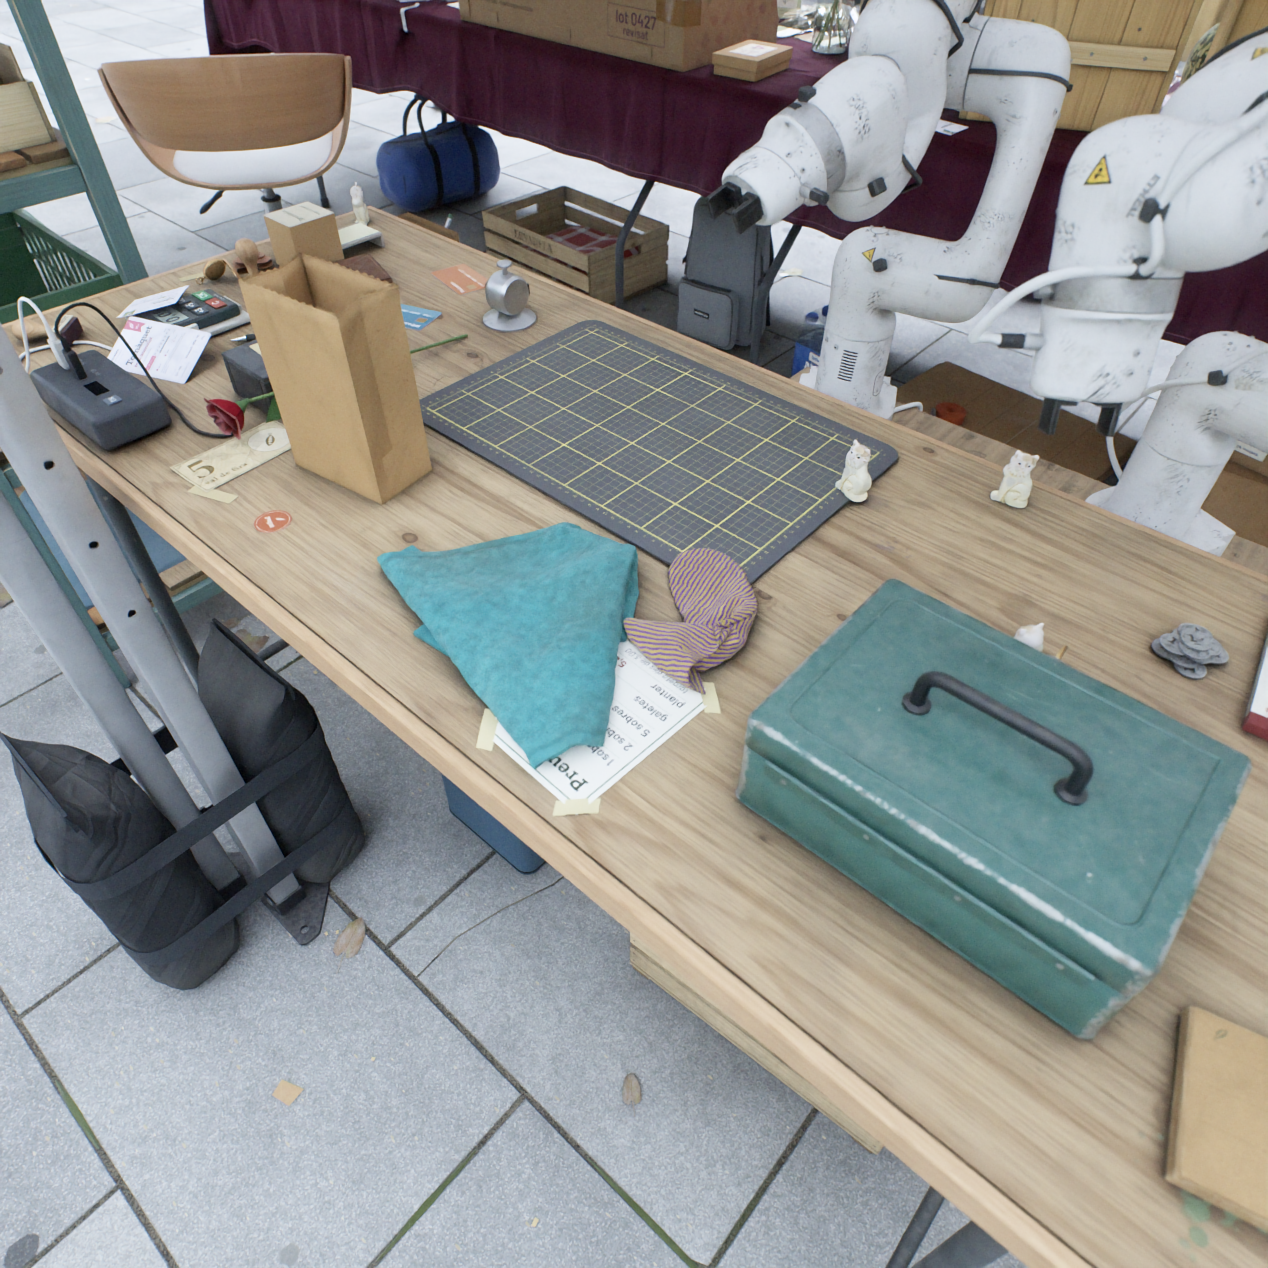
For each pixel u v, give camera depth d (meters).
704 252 2.463
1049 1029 0.499
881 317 0.990
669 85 1.989
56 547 1.672
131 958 1.273
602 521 0.815
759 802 0.585
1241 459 1.779
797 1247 1.039
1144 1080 0.481
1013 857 0.475
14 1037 1.194
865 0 0.760
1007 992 0.514
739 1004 0.510
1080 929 0.448
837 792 0.520
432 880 1.368
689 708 0.662
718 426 0.933
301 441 0.848
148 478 0.858
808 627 0.726
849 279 0.958
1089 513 0.842
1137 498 0.882
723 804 0.603
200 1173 1.084
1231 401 0.773
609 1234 1.046
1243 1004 0.511
